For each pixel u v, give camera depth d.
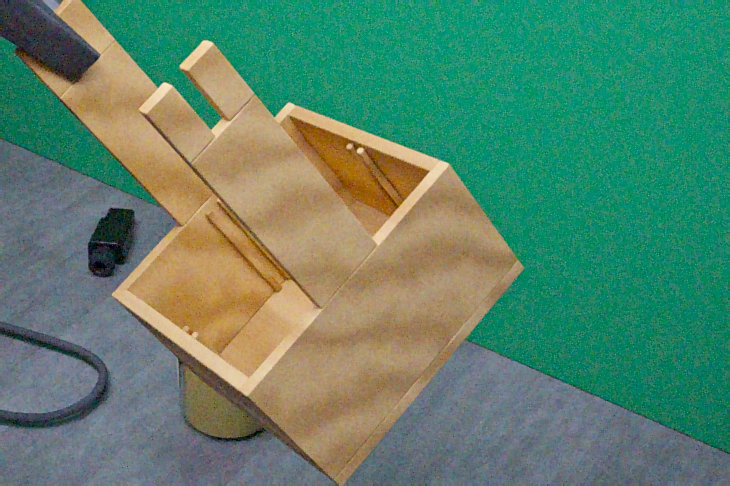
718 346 1.095
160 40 1.280
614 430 1.158
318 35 1.169
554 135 1.084
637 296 1.116
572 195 1.102
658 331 1.121
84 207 1.391
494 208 1.154
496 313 1.211
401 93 1.150
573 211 1.110
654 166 1.046
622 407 1.262
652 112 1.024
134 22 1.288
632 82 1.021
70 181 1.430
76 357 1.195
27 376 1.170
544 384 1.202
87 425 1.124
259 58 1.221
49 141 1.449
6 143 1.485
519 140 1.105
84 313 1.247
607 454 1.133
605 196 1.085
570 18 1.024
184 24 1.252
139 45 1.299
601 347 1.163
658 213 1.065
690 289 1.083
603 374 1.177
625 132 1.046
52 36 0.675
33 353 1.196
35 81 1.413
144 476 1.079
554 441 1.142
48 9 0.670
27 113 1.446
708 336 1.096
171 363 1.196
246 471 1.091
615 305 1.133
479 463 1.114
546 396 1.189
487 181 1.144
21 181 1.424
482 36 1.076
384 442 1.128
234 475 1.086
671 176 1.042
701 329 1.096
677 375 1.132
